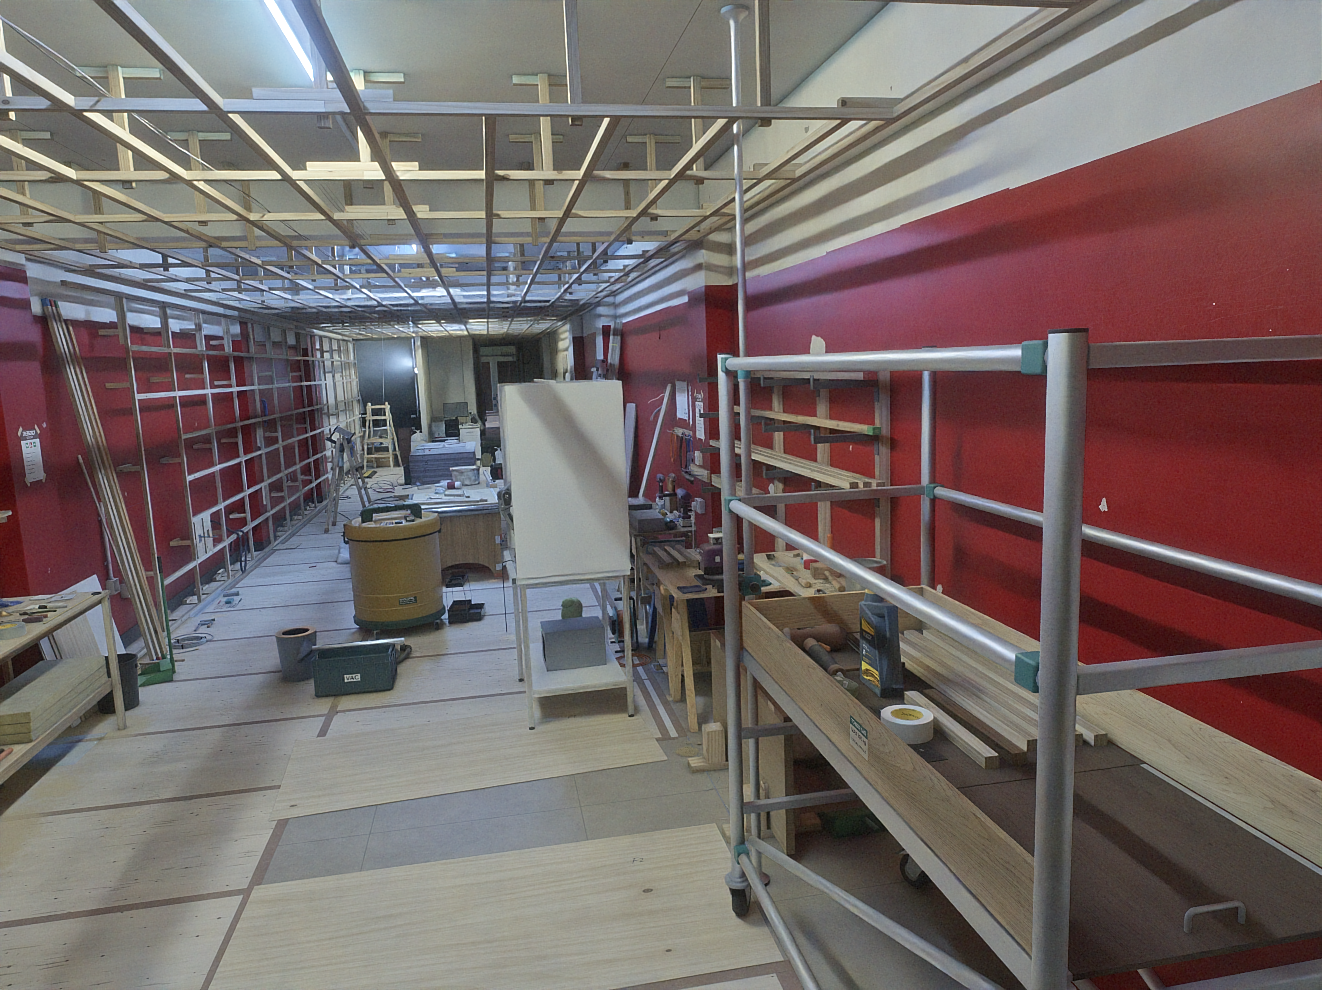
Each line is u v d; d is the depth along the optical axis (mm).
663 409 7714
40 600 4894
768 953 2980
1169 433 2096
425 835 3835
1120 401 2251
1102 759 2071
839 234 3929
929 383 3005
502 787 4247
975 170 2831
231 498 8999
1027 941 1415
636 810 3977
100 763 4695
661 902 3285
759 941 3043
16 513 5062
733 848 3111
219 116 2517
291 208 5170
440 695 5482
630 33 3121
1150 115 2088
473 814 4000
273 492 11426
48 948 3165
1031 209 2559
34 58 3131
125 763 4682
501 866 3565
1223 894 1547
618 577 4897
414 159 4840
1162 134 2055
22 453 5155
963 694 2414
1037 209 2532
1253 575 1753
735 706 3029
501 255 8856
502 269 10140
